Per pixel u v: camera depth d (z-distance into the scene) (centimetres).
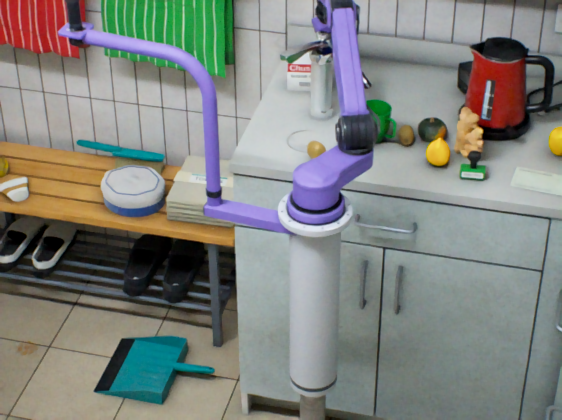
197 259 380.7
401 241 302.1
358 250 307.2
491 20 327.9
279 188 302.1
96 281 404.8
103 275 407.2
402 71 336.0
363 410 339.8
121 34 347.9
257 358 338.4
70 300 397.1
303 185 262.4
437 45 334.7
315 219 265.1
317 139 308.8
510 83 300.5
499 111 304.0
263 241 313.3
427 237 299.4
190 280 376.5
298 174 265.2
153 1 337.7
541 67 330.7
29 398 361.4
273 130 312.4
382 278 312.4
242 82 359.4
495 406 326.4
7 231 393.5
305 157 302.3
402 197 294.9
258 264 318.2
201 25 339.0
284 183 300.8
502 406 325.8
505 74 299.0
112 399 360.8
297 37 344.3
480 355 317.3
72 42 262.8
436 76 333.7
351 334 324.3
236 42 351.9
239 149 305.4
